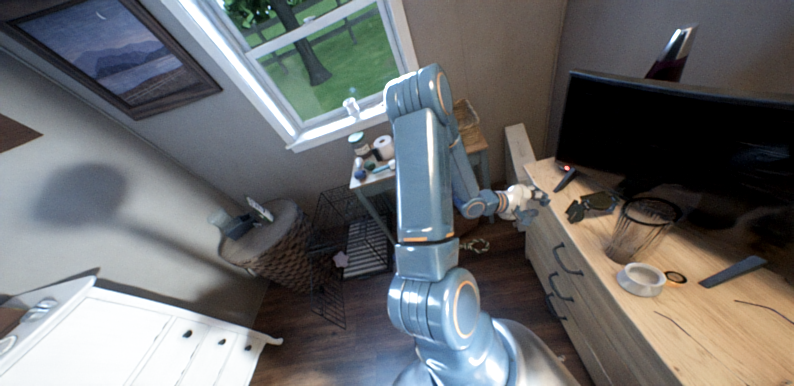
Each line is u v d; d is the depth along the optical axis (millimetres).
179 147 1737
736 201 552
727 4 714
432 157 359
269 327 1931
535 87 1520
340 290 1916
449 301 321
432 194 351
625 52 989
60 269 1278
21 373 949
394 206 2251
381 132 1688
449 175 401
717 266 648
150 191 1632
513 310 1421
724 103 493
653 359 628
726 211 573
